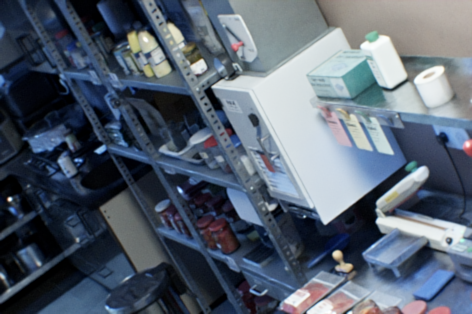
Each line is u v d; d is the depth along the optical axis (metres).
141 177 5.929
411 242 3.749
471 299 3.265
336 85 3.644
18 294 7.870
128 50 4.554
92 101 7.150
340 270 3.890
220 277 5.214
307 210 4.079
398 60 3.507
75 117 6.955
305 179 3.905
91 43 4.843
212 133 4.131
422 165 3.997
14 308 7.674
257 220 4.354
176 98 5.102
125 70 4.694
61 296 7.452
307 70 3.862
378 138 3.540
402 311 3.458
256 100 3.790
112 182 6.390
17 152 7.511
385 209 3.913
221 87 3.973
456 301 3.385
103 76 4.867
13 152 7.464
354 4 3.728
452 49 3.401
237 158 4.151
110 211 5.892
